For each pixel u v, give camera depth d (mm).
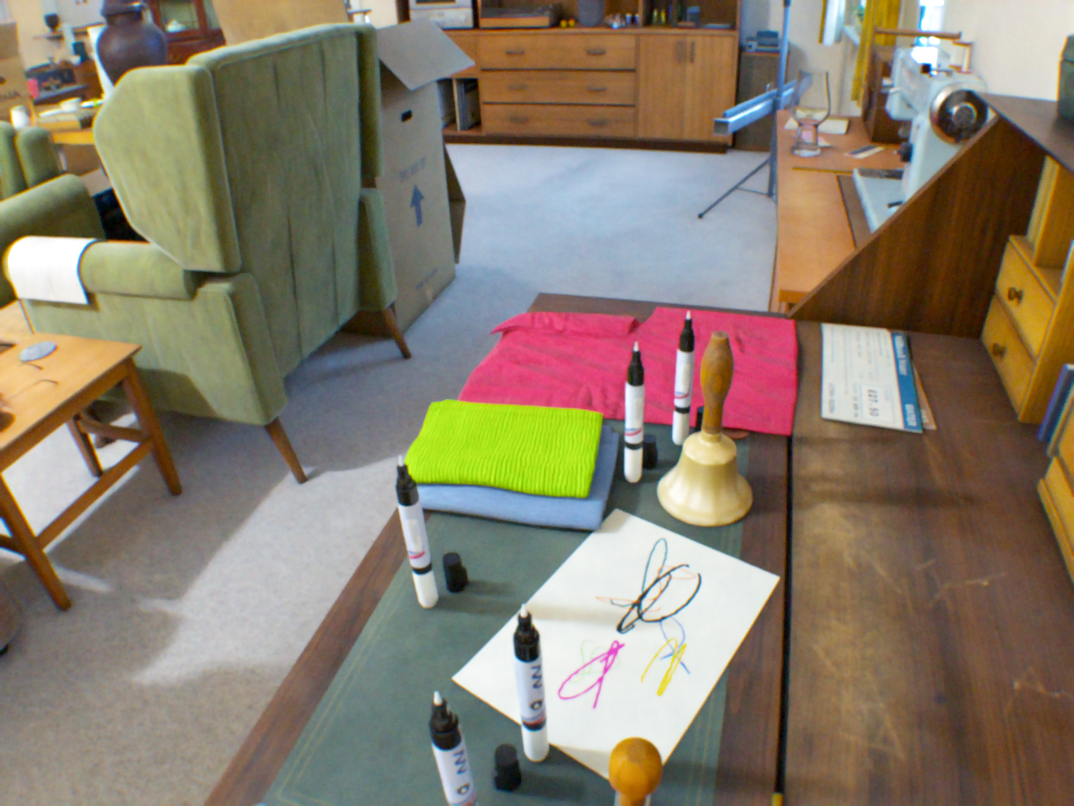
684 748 427
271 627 1455
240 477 1884
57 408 1403
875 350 817
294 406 2168
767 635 496
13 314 2031
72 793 1128
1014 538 557
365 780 418
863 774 402
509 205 3688
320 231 1878
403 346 2357
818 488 626
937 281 819
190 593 1537
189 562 1619
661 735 435
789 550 586
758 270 2883
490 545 588
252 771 423
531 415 693
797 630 498
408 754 433
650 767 324
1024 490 605
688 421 675
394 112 2260
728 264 2943
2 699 1287
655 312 925
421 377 2280
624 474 656
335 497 1804
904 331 861
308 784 416
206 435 2055
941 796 384
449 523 612
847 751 416
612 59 4247
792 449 677
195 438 2044
